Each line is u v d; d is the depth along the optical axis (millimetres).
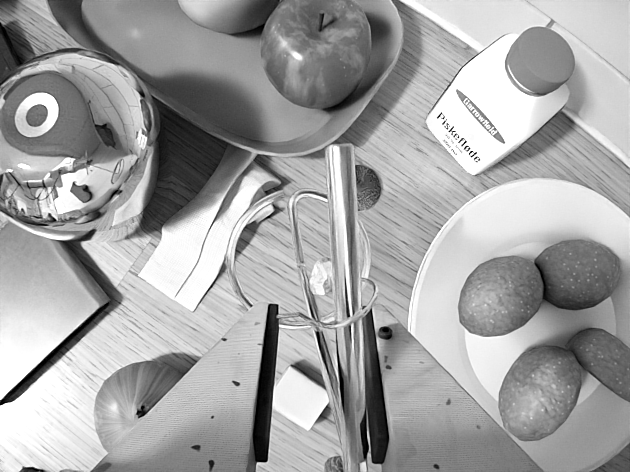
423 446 67
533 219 328
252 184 307
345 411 73
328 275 90
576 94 333
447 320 311
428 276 307
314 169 332
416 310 302
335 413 88
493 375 314
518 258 308
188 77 329
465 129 302
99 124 216
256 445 72
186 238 303
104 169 221
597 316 327
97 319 303
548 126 353
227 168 311
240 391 76
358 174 329
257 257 319
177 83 328
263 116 329
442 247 311
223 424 70
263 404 76
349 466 75
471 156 318
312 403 291
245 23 308
